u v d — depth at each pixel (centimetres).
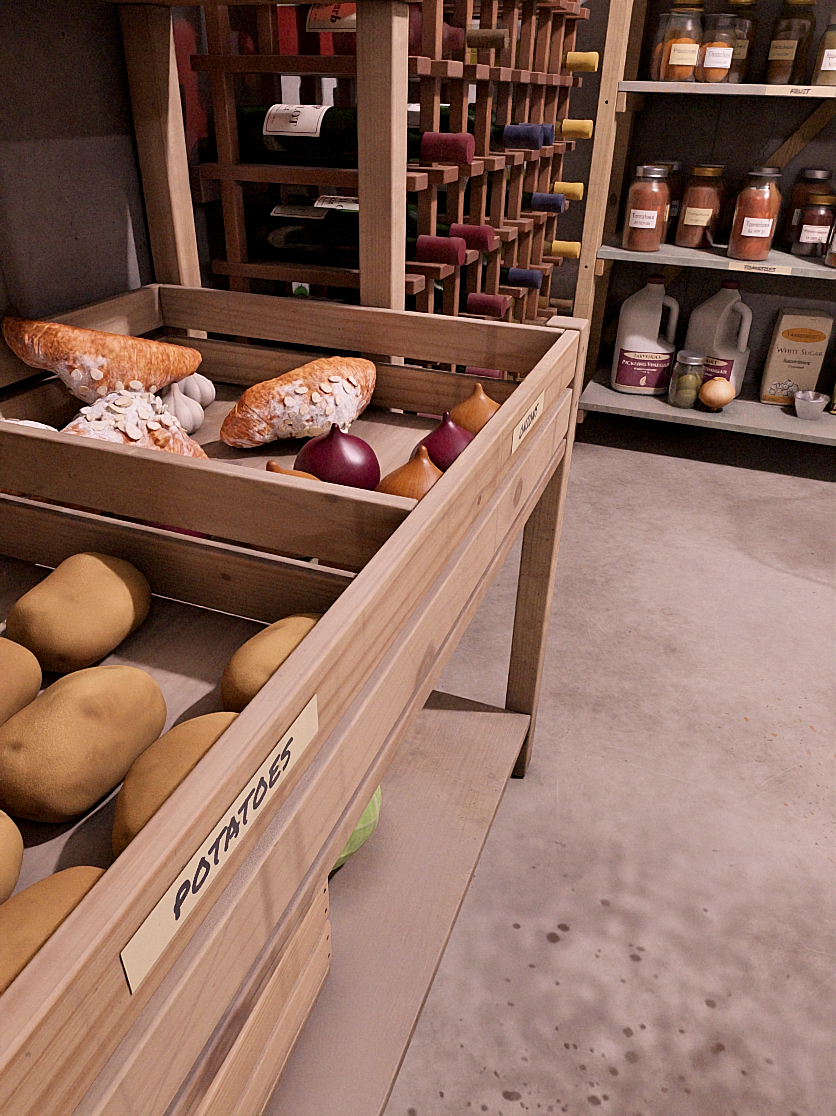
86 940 20.9
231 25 96.0
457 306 111.6
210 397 85.8
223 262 96.0
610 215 205.0
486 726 99.5
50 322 75.8
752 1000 81.7
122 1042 24.2
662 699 122.5
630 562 158.3
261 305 85.7
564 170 210.4
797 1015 80.4
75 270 80.8
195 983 26.7
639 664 129.9
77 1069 21.1
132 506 50.4
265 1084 59.0
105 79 79.3
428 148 85.9
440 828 85.6
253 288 112.5
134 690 39.6
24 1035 18.8
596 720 118.1
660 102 195.3
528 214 140.2
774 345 196.2
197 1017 27.4
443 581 47.5
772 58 174.8
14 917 28.3
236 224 93.1
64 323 77.4
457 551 50.6
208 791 25.4
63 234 78.4
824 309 204.1
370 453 65.0
